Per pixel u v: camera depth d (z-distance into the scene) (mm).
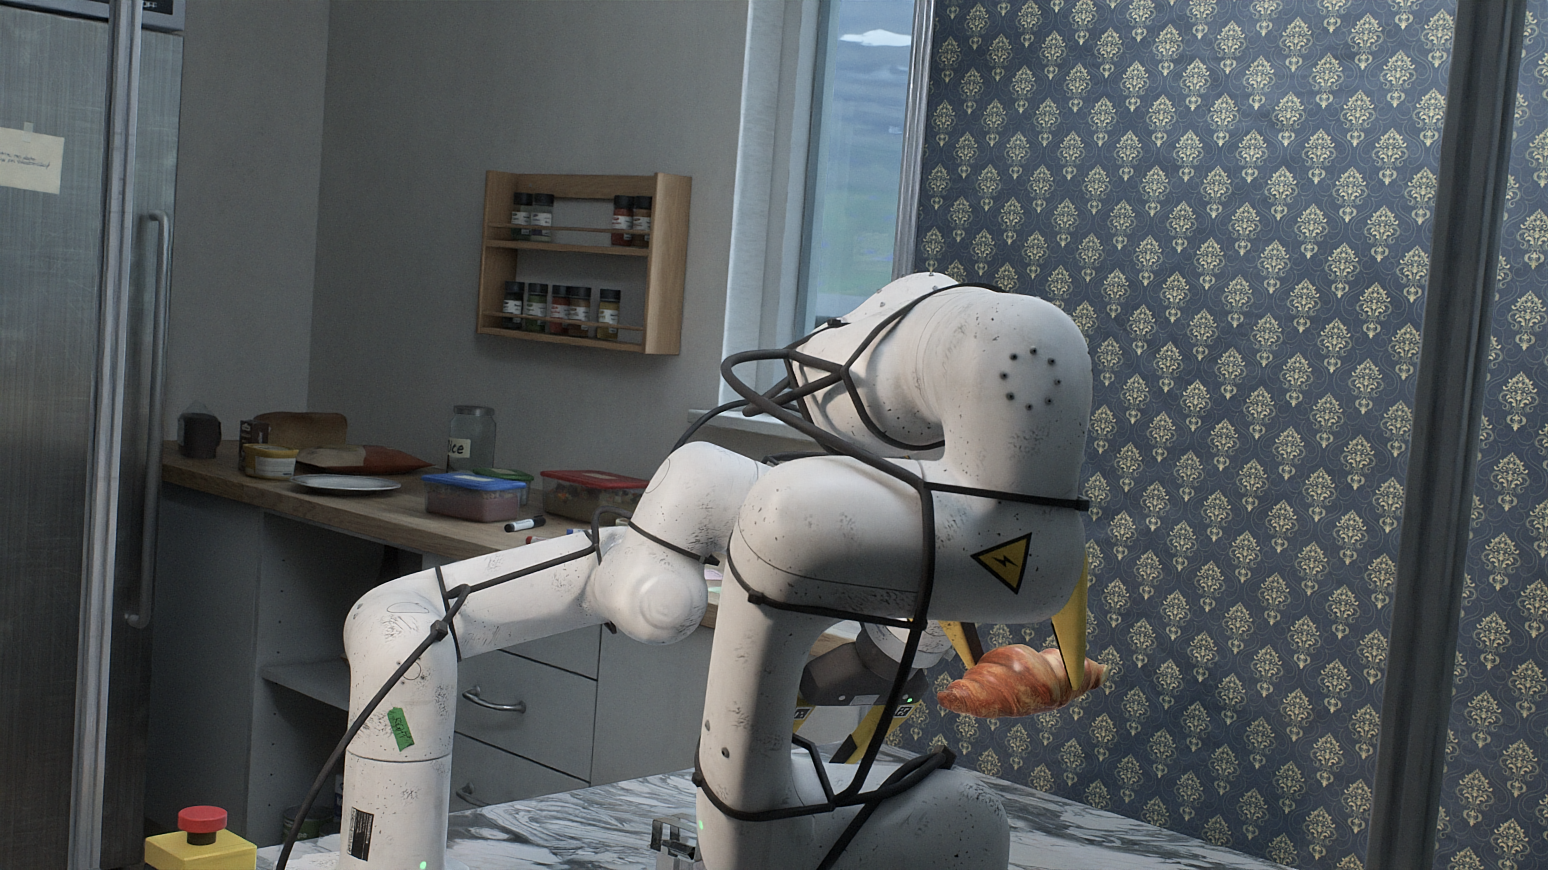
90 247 3419
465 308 4097
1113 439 2030
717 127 3518
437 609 1450
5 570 3372
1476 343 704
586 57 3796
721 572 2956
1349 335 1831
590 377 3788
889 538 863
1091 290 2050
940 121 2204
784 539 864
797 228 3548
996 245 2144
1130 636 2014
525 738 3005
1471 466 707
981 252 2160
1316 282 1857
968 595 876
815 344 1045
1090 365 891
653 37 3648
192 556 3840
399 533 3228
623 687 2831
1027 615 891
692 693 2720
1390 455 1801
